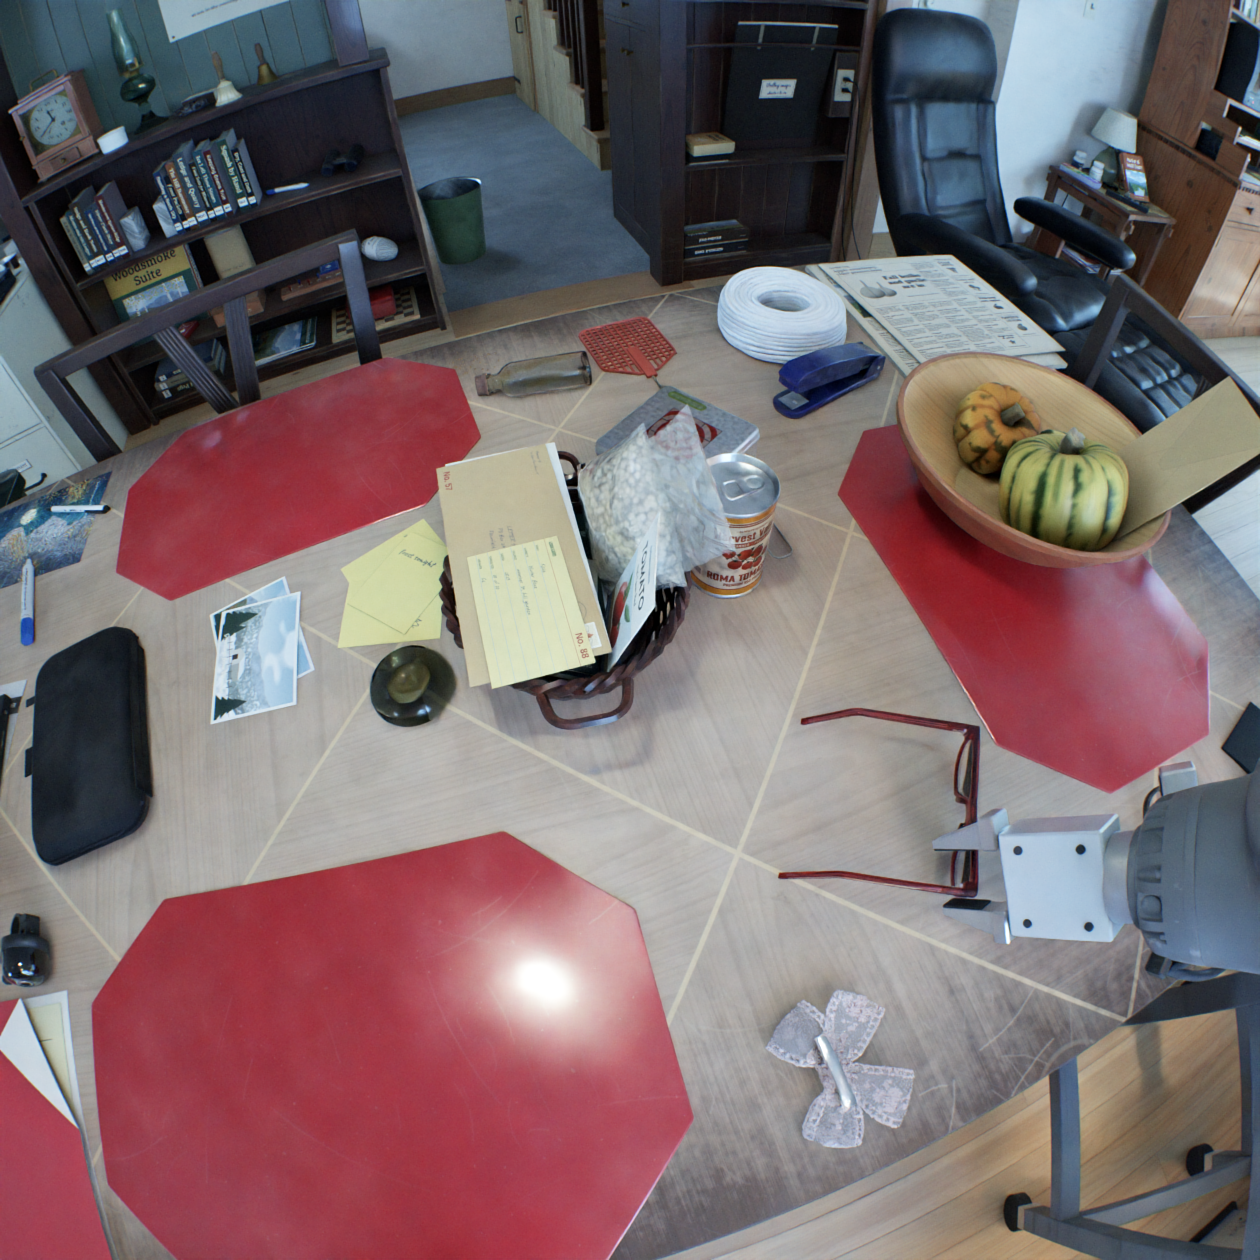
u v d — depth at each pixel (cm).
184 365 80.5
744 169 208.3
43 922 44.5
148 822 49.9
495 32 374.0
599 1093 39.1
